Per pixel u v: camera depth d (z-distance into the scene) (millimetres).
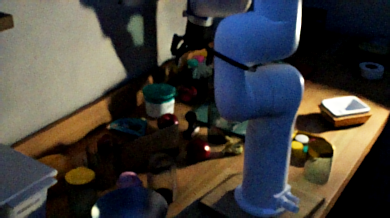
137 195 1040
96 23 1272
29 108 1160
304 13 1962
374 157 1690
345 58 1851
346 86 1633
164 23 1524
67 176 1022
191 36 1332
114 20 1327
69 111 1276
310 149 1131
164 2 1495
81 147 1280
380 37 1895
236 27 830
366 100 1544
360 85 1641
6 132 1122
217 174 1183
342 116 1369
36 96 1168
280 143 957
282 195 1024
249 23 836
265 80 894
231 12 1197
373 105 1514
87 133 1326
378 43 1836
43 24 1127
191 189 1130
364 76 1694
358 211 1809
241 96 863
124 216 1032
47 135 1203
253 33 832
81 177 1019
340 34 2090
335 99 1438
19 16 1066
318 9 1998
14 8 1050
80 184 1000
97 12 1264
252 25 836
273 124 946
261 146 962
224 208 1045
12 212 905
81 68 1270
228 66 854
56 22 1158
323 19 2000
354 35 2106
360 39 1861
